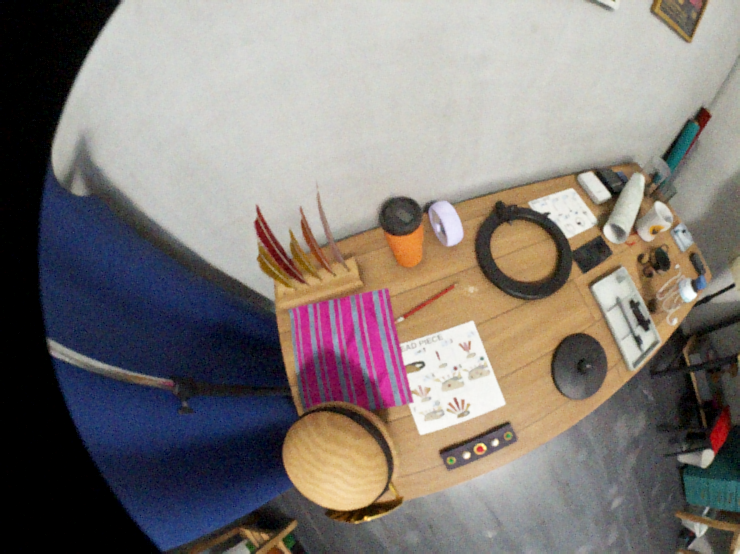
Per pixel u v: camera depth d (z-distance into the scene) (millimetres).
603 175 742
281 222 466
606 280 584
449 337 501
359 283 517
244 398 355
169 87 106
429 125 433
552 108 496
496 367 478
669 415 981
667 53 356
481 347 495
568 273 564
